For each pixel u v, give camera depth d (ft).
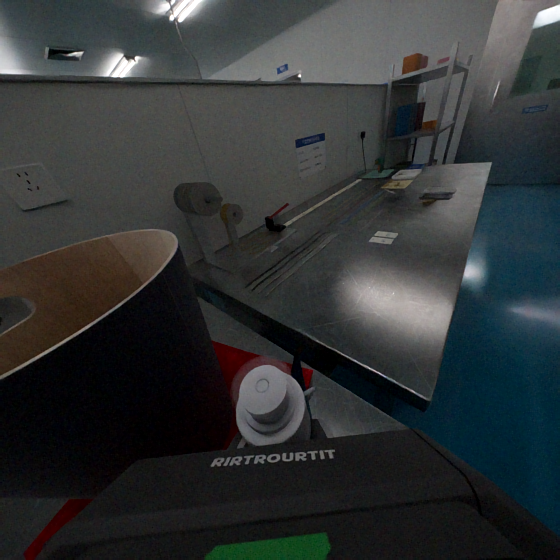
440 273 1.685
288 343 3.235
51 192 1.595
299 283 1.902
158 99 1.959
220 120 2.447
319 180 4.295
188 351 0.613
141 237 0.833
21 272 0.747
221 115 2.440
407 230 2.380
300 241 2.625
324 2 10.784
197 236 2.339
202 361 0.703
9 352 0.712
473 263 5.507
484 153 9.535
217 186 2.637
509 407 2.894
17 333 0.737
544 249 5.480
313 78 13.229
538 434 2.623
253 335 1.486
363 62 11.334
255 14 10.579
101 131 1.731
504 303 4.313
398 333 1.297
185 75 16.696
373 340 1.287
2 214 1.470
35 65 11.022
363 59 11.270
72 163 1.657
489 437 2.678
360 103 4.711
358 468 0.165
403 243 2.163
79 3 7.683
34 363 0.310
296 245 2.552
